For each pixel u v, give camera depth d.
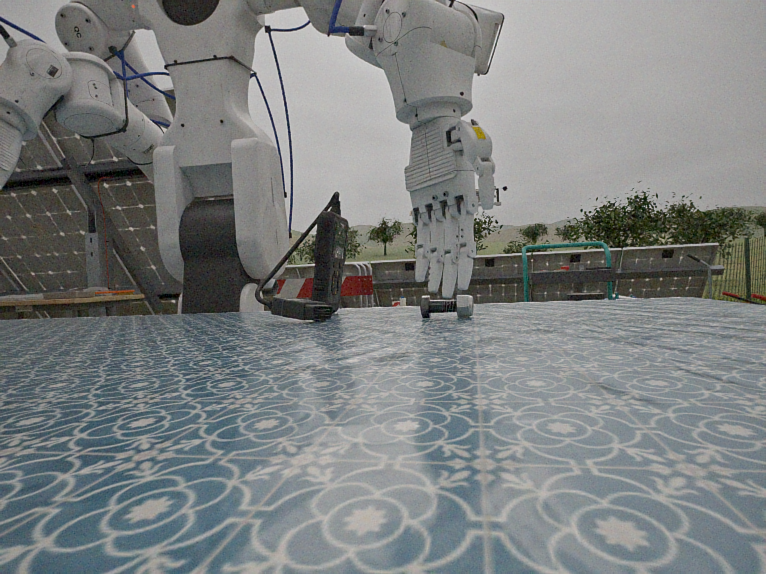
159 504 0.101
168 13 0.857
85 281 3.573
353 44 0.540
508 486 0.102
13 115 0.642
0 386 0.238
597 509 0.090
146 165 0.952
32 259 3.498
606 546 0.078
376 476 0.110
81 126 0.747
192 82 0.856
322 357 0.283
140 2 0.851
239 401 0.186
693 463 0.109
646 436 0.128
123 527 0.092
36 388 0.229
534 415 0.151
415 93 0.474
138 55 0.972
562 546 0.079
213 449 0.133
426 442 0.131
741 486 0.097
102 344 0.403
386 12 0.482
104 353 0.345
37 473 0.121
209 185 0.918
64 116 0.715
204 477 0.114
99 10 0.876
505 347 0.290
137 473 0.118
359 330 0.422
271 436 0.142
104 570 0.078
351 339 0.361
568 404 0.161
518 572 0.072
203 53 0.846
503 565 0.074
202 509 0.098
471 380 0.204
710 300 0.580
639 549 0.077
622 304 0.579
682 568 0.072
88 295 2.212
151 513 0.097
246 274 0.891
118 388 0.221
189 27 0.844
